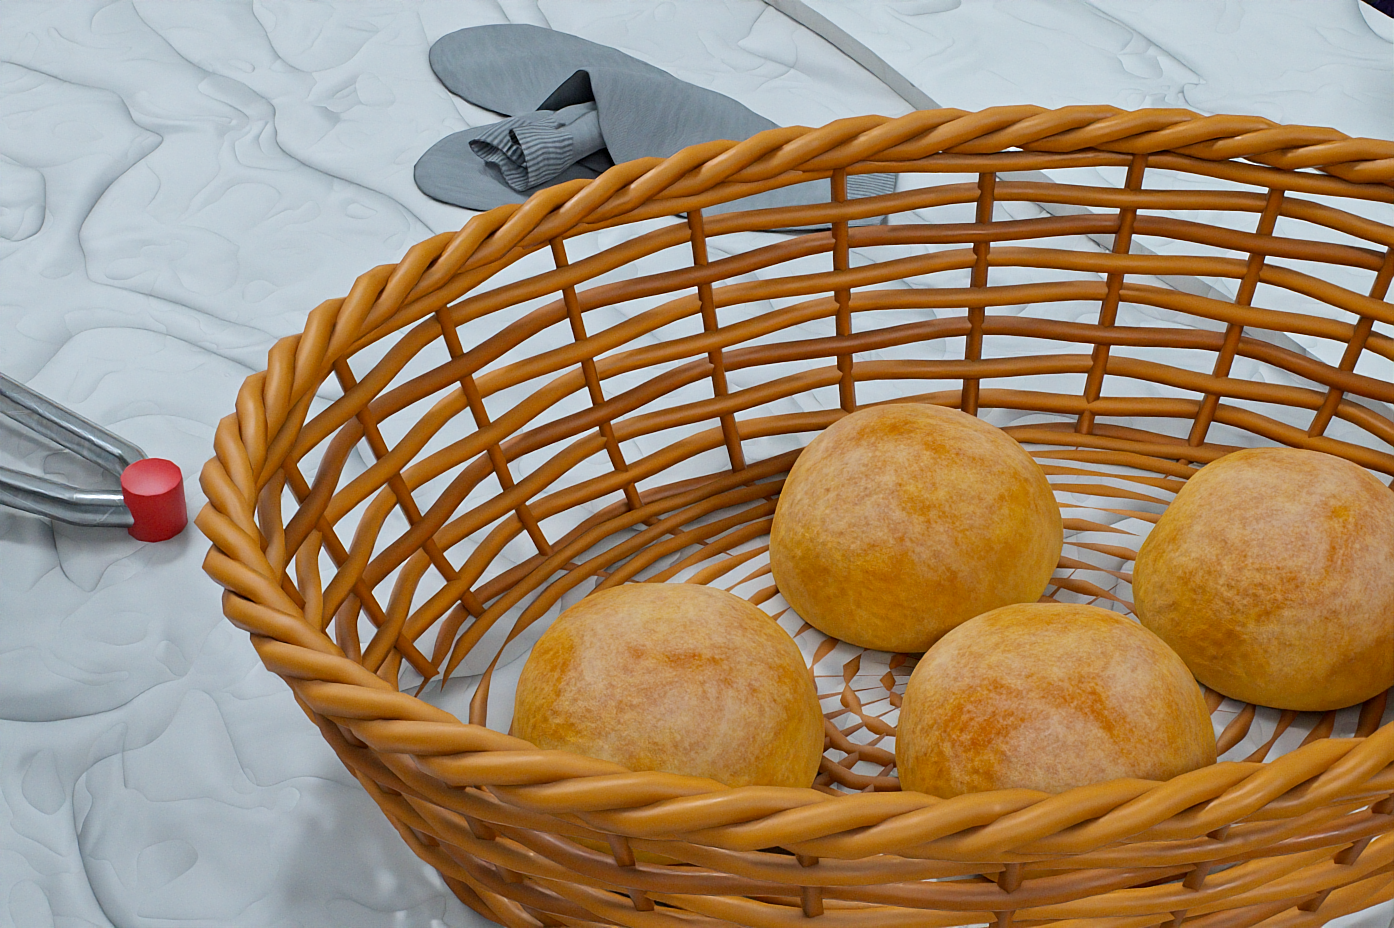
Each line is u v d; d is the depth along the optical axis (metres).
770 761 0.598
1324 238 0.835
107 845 0.625
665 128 0.871
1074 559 0.702
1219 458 0.678
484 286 0.824
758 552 0.706
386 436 0.759
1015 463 0.667
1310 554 0.639
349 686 0.524
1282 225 0.842
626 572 0.698
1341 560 0.638
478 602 0.683
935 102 0.904
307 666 0.529
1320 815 0.528
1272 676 0.644
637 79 0.874
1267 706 0.653
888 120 0.715
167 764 0.644
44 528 0.721
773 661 0.607
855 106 0.921
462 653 0.670
